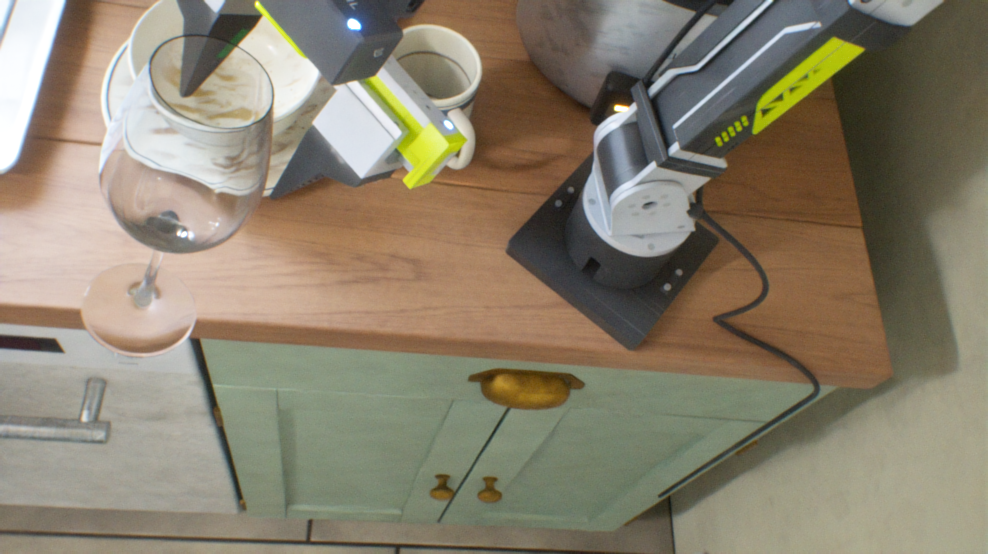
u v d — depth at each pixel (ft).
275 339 2.372
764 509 4.245
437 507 4.371
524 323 2.433
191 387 2.879
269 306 2.316
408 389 2.854
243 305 2.304
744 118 1.870
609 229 2.277
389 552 4.963
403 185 2.563
